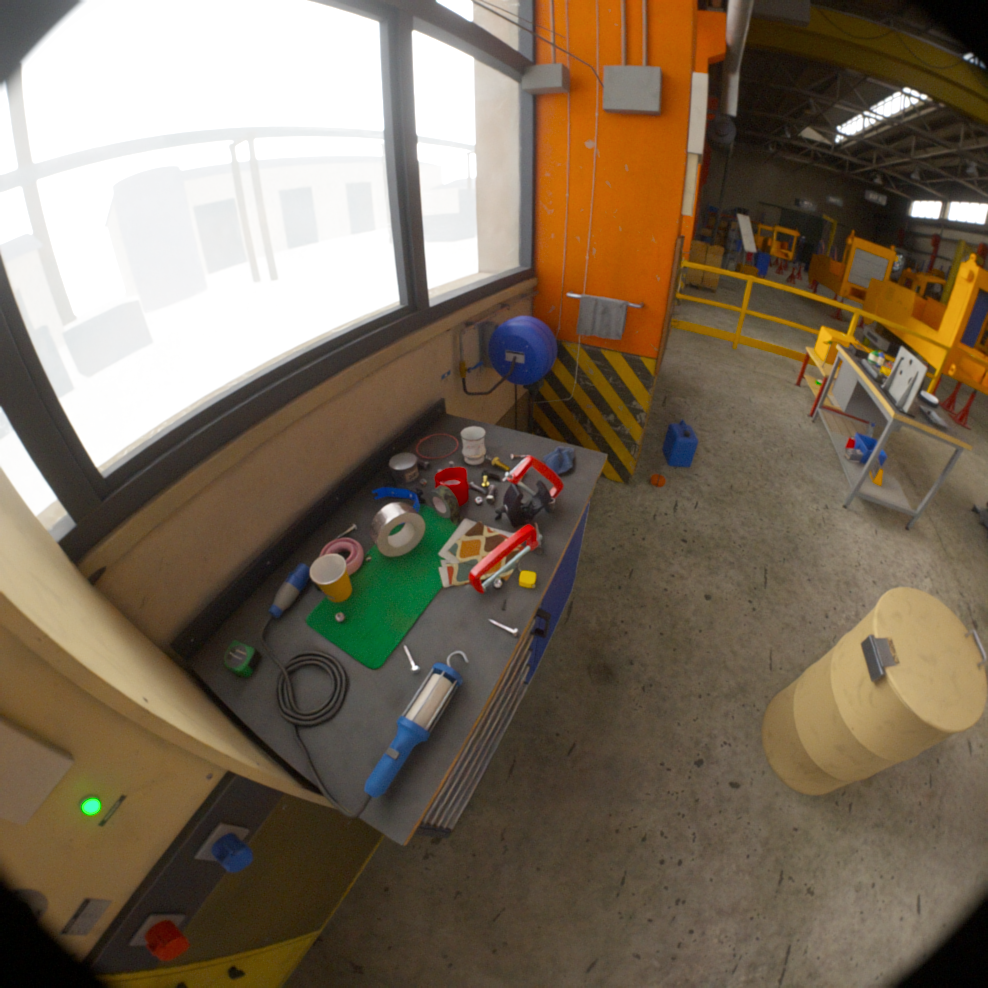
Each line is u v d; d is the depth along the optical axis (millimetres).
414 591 911
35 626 176
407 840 507
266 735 620
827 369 3267
